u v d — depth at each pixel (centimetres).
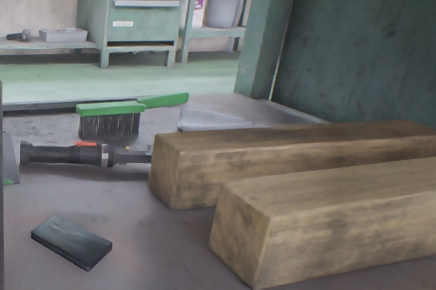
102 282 41.8
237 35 284.2
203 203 55.8
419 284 42.2
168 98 83.8
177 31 259.7
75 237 47.5
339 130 61.5
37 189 61.0
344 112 95.8
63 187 61.8
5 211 54.8
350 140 57.5
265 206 39.2
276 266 40.1
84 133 81.4
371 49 88.9
